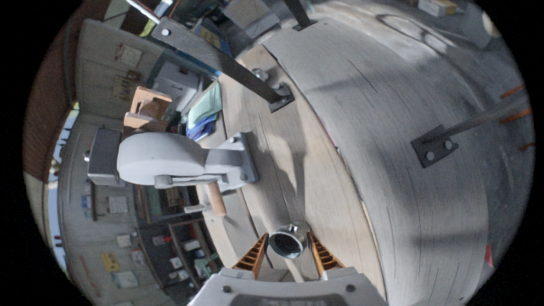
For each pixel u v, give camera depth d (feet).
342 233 0.463
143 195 3.366
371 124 0.479
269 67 0.832
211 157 0.619
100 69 1.665
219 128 1.003
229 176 0.795
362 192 0.461
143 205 3.369
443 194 0.266
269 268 0.585
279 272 0.521
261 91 0.617
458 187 0.226
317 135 0.599
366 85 0.499
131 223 3.120
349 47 0.549
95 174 0.186
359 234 0.425
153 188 3.897
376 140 0.462
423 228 0.280
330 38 0.615
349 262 0.404
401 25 1.886
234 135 0.822
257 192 0.724
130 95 3.651
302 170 0.612
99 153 0.219
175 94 3.868
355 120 0.517
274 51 0.842
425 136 0.340
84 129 2.290
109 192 2.867
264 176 0.715
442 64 1.402
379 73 0.465
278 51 0.820
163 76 3.002
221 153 0.676
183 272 2.880
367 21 2.536
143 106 0.439
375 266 0.335
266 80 0.790
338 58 0.580
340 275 0.180
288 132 0.679
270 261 0.621
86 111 2.350
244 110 0.878
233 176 0.775
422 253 0.237
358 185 0.477
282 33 0.844
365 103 0.499
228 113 0.971
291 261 0.545
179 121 6.666
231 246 0.783
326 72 0.611
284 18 4.695
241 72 0.466
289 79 0.726
